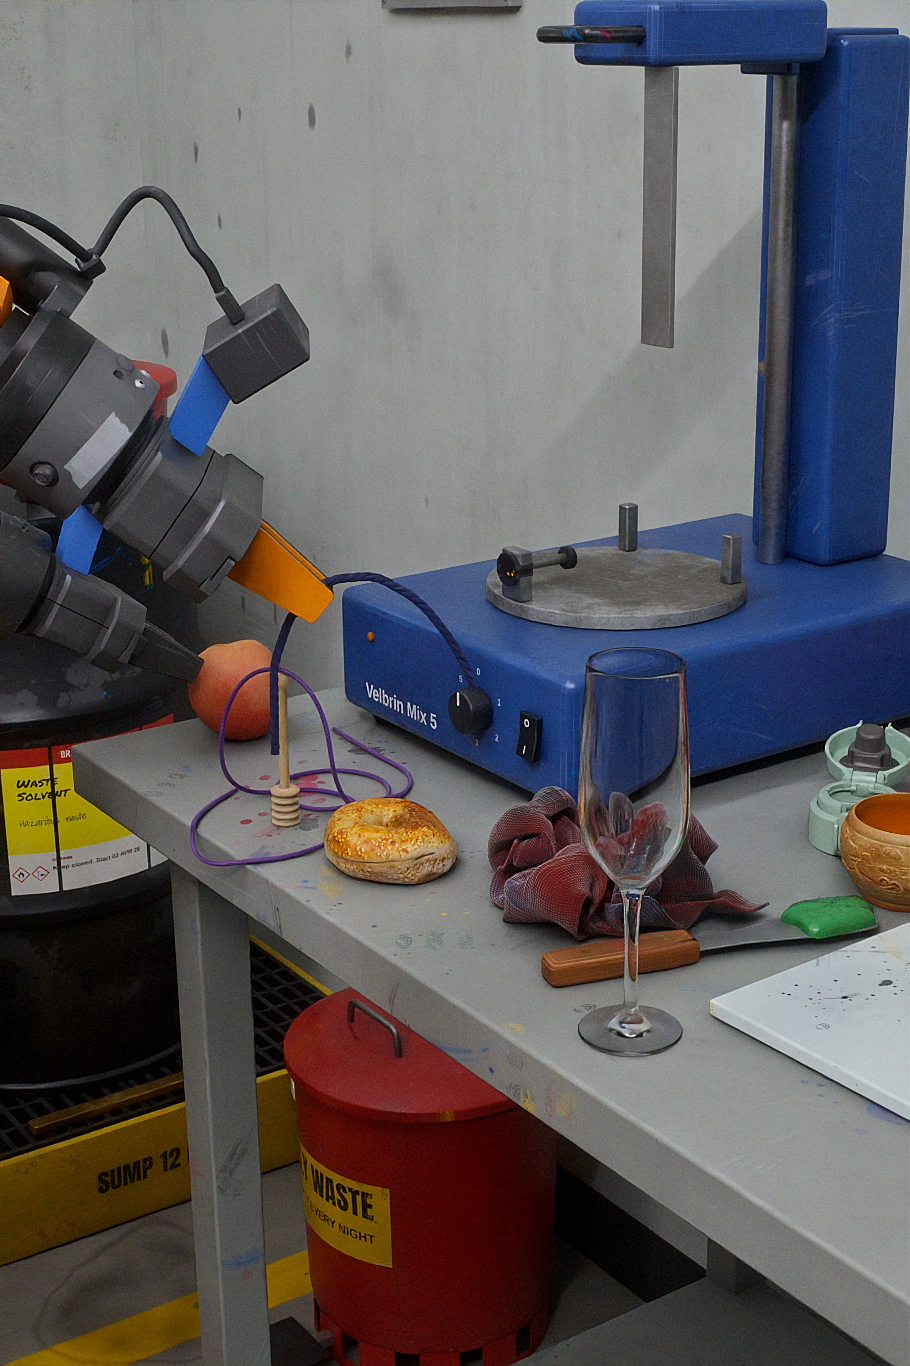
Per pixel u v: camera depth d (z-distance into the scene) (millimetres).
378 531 2552
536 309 2193
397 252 2396
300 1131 2234
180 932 1600
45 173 2827
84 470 1026
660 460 2068
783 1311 2029
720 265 1938
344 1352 2296
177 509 1039
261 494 1091
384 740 1586
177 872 1583
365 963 1249
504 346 2254
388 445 2494
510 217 2200
